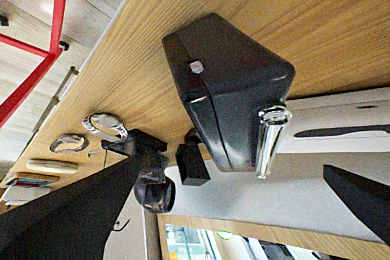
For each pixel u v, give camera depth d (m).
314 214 0.266
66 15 0.730
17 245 0.052
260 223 0.302
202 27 0.105
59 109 0.244
